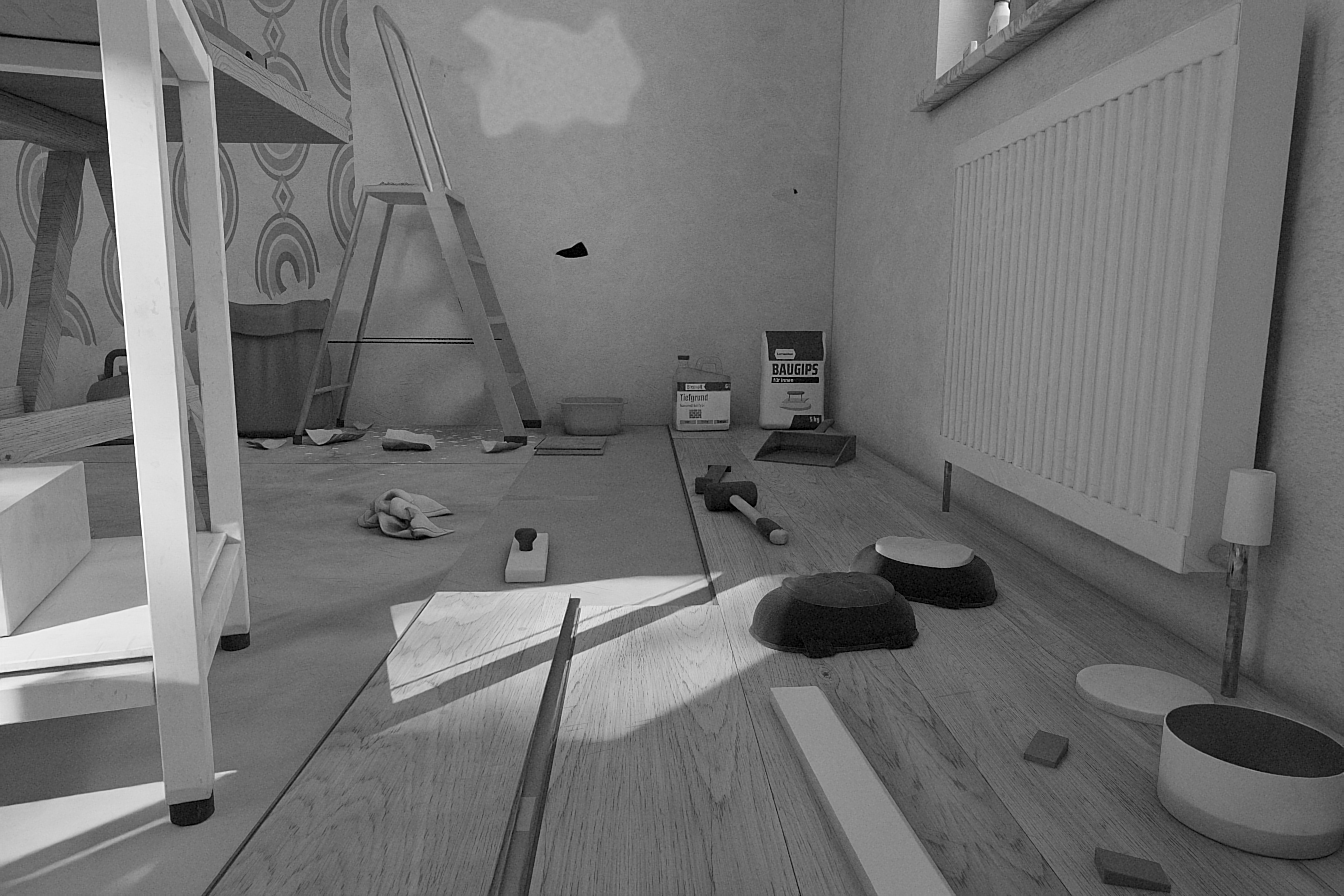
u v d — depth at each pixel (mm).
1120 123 1103
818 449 2551
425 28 2997
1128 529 1080
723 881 639
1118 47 1292
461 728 853
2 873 656
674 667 1020
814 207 3122
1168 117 1003
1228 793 680
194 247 1003
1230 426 953
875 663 1036
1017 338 1403
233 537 1063
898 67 2380
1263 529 907
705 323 3175
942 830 703
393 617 1205
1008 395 1432
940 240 2047
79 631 733
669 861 661
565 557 1495
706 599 1283
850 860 661
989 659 1051
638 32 3016
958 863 661
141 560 939
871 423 2642
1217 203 919
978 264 1559
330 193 3072
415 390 3186
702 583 1358
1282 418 962
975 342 1572
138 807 743
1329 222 897
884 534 1637
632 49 3024
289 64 3003
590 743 840
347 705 906
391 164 3063
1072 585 1339
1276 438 971
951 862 663
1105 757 821
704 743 842
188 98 980
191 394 1582
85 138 1462
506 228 3106
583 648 1076
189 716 705
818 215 3126
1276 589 970
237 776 794
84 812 736
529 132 3058
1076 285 1222
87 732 874
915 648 1084
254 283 3113
